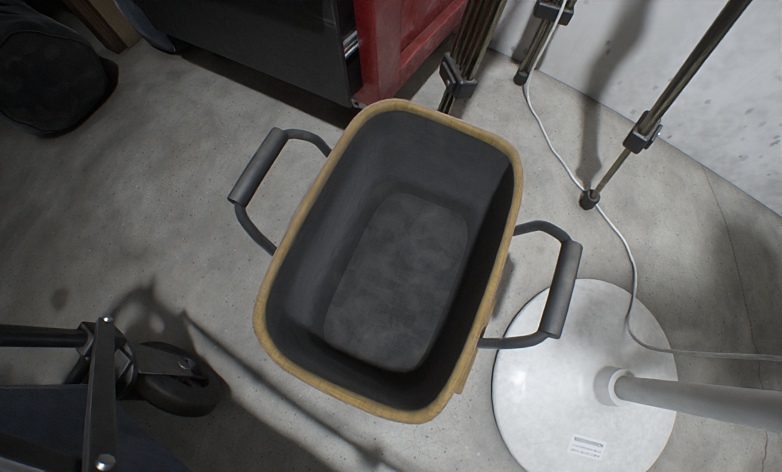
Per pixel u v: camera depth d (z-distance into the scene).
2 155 0.680
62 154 0.676
